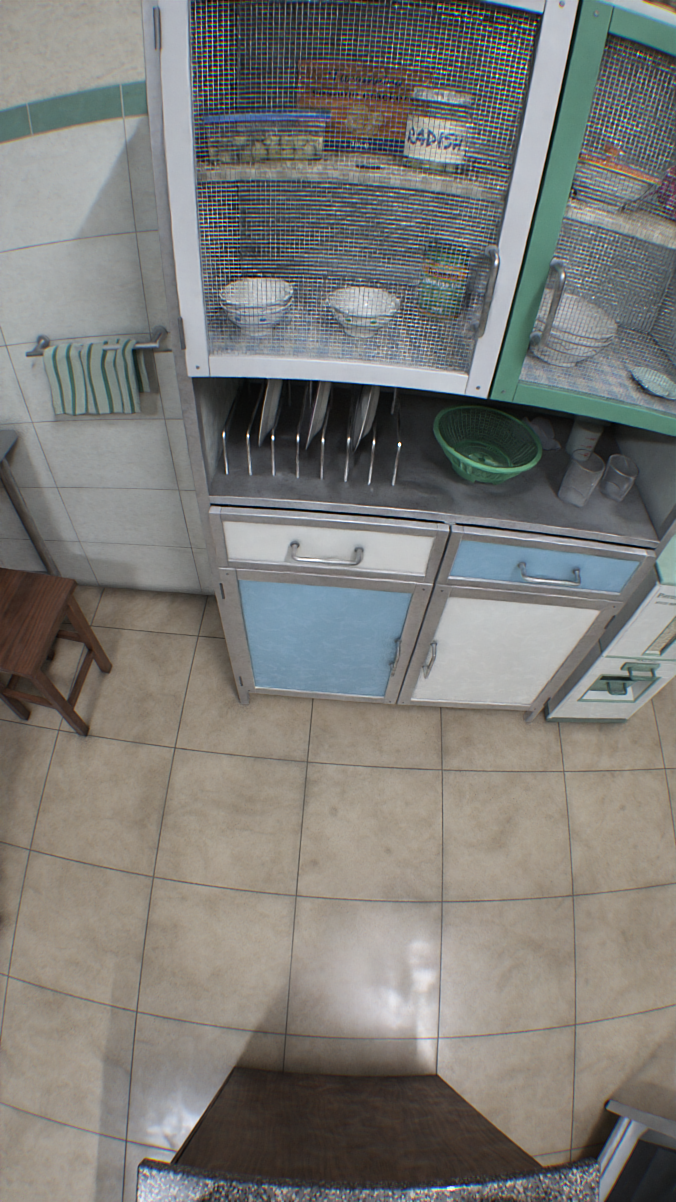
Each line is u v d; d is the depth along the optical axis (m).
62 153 0.706
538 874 1.403
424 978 1.228
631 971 1.217
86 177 0.758
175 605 1.864
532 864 1.421
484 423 1.141
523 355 0.671
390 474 1.017
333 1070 1.068
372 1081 1.007
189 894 1.326
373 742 1.626
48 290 0.962
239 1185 0.400
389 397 1.172
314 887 1.367
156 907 1.294
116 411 1.176
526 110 0.398
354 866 1.407
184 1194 0.384
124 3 0.481
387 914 1.332
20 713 1.523
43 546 1.570
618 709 1.601
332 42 0.563
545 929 1.307
